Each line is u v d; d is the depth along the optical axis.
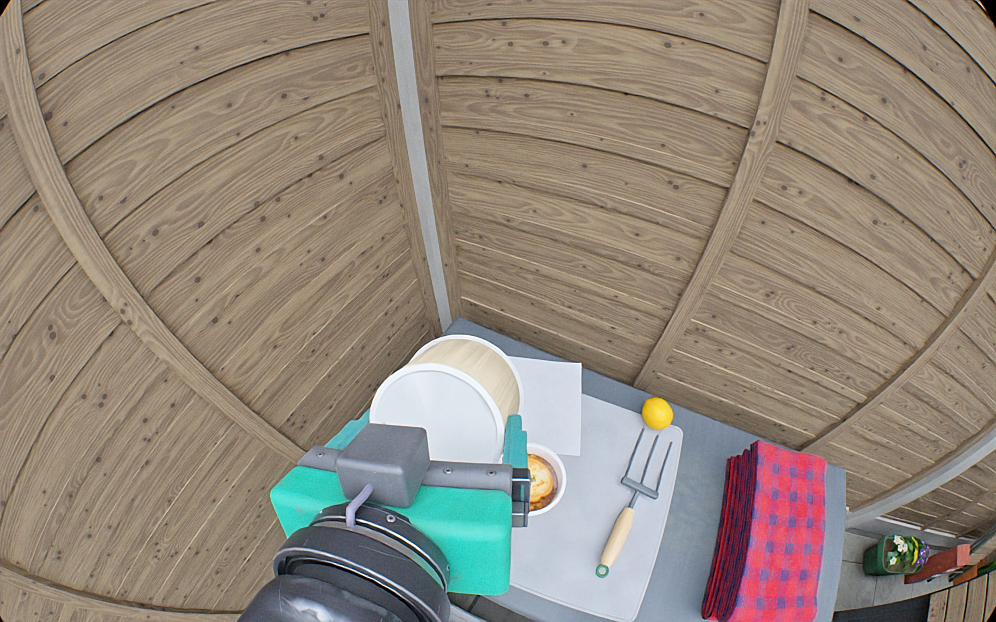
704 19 0.261
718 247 0.468
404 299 0.849
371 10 0.380
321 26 0.336
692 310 0.578
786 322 0.480
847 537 0.652
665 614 0.356
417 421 0.213
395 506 0.113
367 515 0.098
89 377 0.201
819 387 0.509
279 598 0.059
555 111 0.475
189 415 0.368
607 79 0.393
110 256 0.203
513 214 0.671
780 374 0.560
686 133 0.393
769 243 0.421
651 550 0.439
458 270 0.886
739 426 0.732
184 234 0.304
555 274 0.723
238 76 0.276
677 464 0.543
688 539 0.442
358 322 0.716
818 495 0.363
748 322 0.537
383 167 0.607
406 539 0.096
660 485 0.519
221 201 0.340
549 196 0.598
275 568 0.080
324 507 0.110
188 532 0.367
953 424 0.239
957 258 0.161
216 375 0.409
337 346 0.676
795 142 0.297
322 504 0.110
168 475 0.333
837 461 0.582
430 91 0.528
